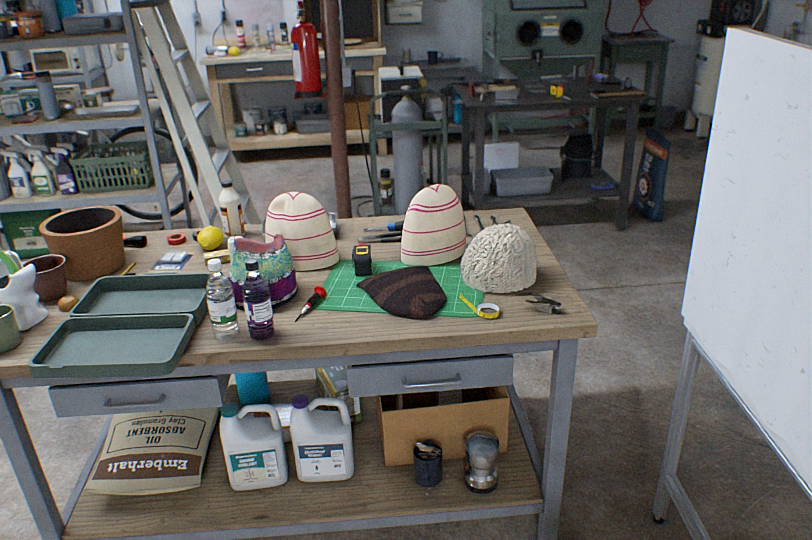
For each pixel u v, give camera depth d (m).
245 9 5.804
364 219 2.344
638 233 4.244
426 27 5.997
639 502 2.268
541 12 5.433
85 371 1.514
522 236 1.833
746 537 2.112
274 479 2.065
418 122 3.807
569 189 4.248
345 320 1.741
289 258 1.834
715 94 5.851
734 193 1.552
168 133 4.398
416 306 1.746
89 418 2.767
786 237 1.343
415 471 2.061
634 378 2.895
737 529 2.143
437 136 4.152
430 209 1.951
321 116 5.991
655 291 3.571
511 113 6.412
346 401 2.297
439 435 2.120
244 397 2.409
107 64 5.908
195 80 3.842
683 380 1.922
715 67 5.763
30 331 1.739
